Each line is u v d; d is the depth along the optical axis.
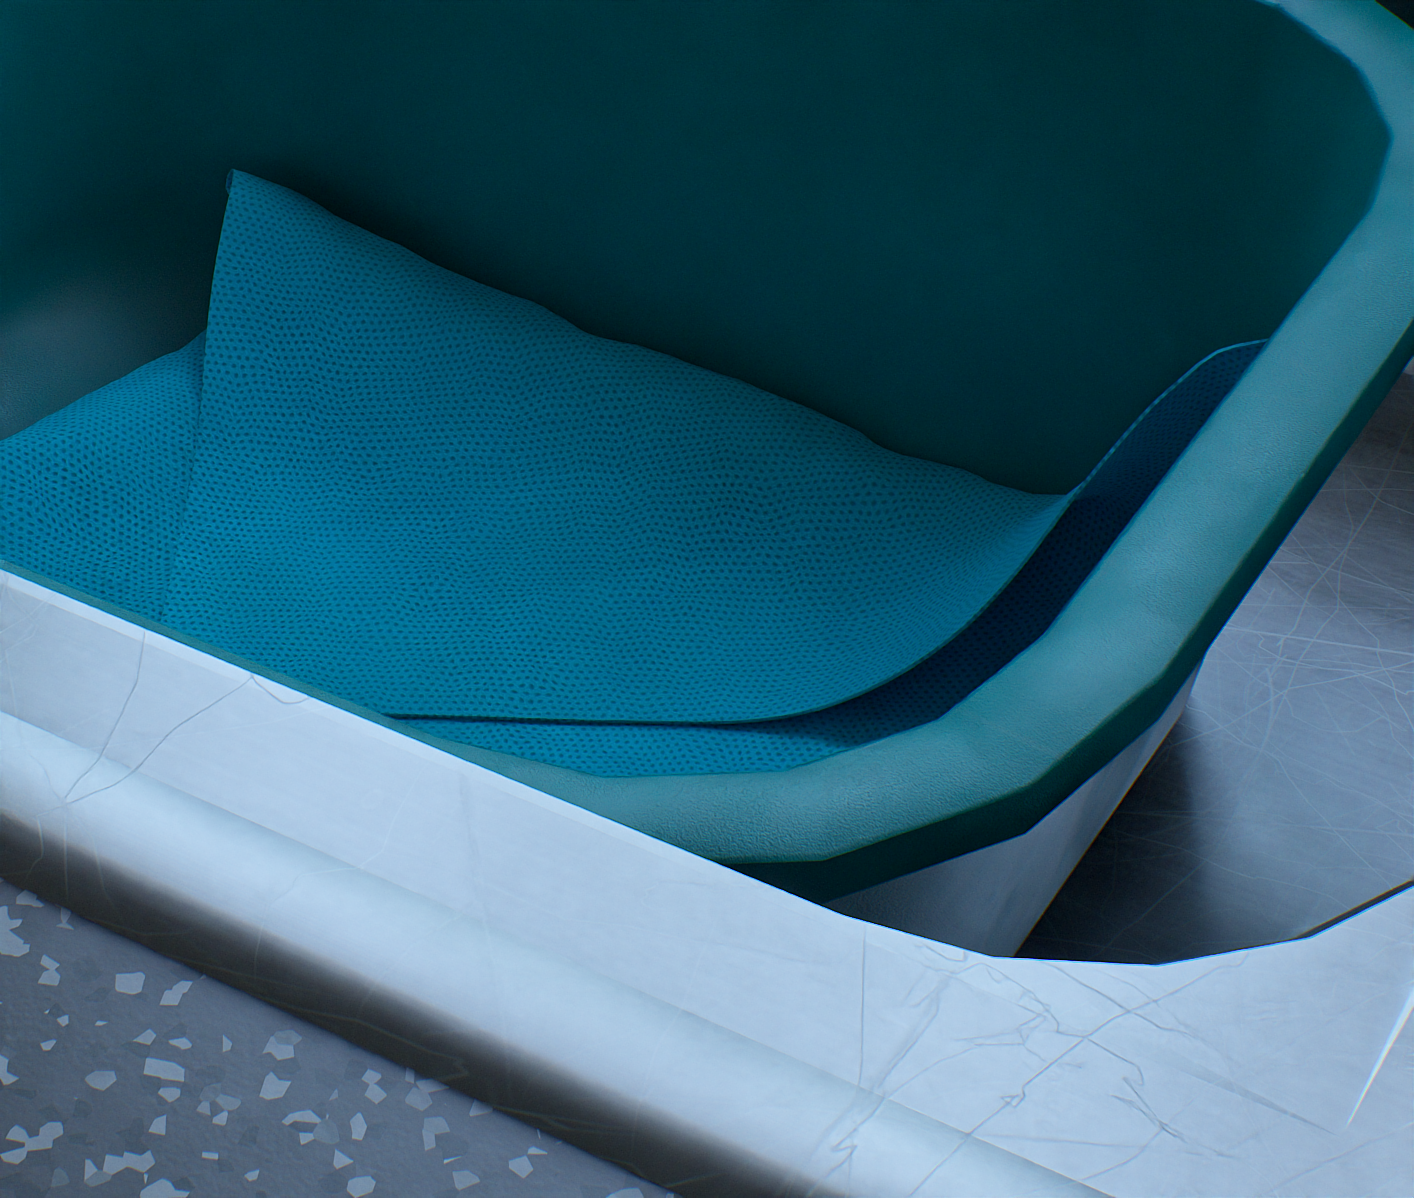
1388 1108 0.307
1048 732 0.427
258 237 0.686
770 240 0.659
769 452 0.648
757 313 0.667
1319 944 0.324
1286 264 0.580
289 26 0.702
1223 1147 0.304
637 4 0.656
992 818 0.419
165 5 0.703
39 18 0.695
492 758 0.426
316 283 0.684
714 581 0.633
